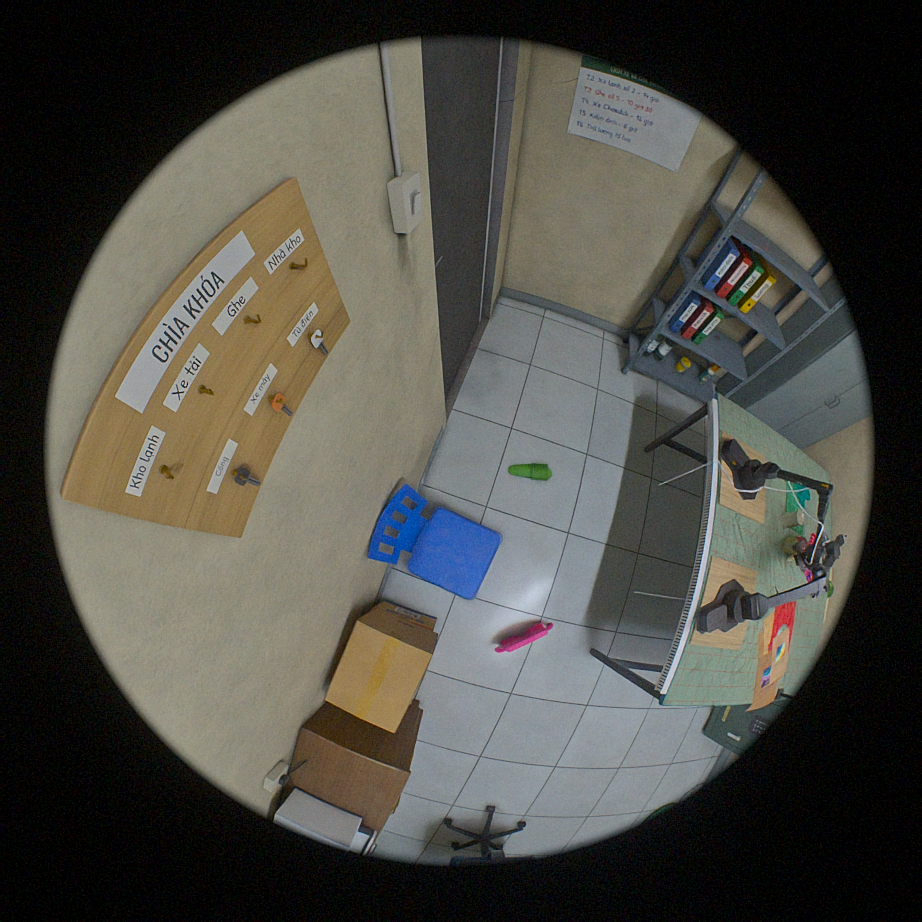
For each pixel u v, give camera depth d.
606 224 1.323
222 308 0.225
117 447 0.150
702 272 1.017
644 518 1.649
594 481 1.729
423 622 1.297
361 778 0.645
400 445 1.079
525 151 1.073
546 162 1.099
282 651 0.556
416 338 0.866
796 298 0.949
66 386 0.094
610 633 1.426
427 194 0.539
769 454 0.992
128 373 0.146
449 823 0.922
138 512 0.181
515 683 1.346
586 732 1.202
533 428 1.838
